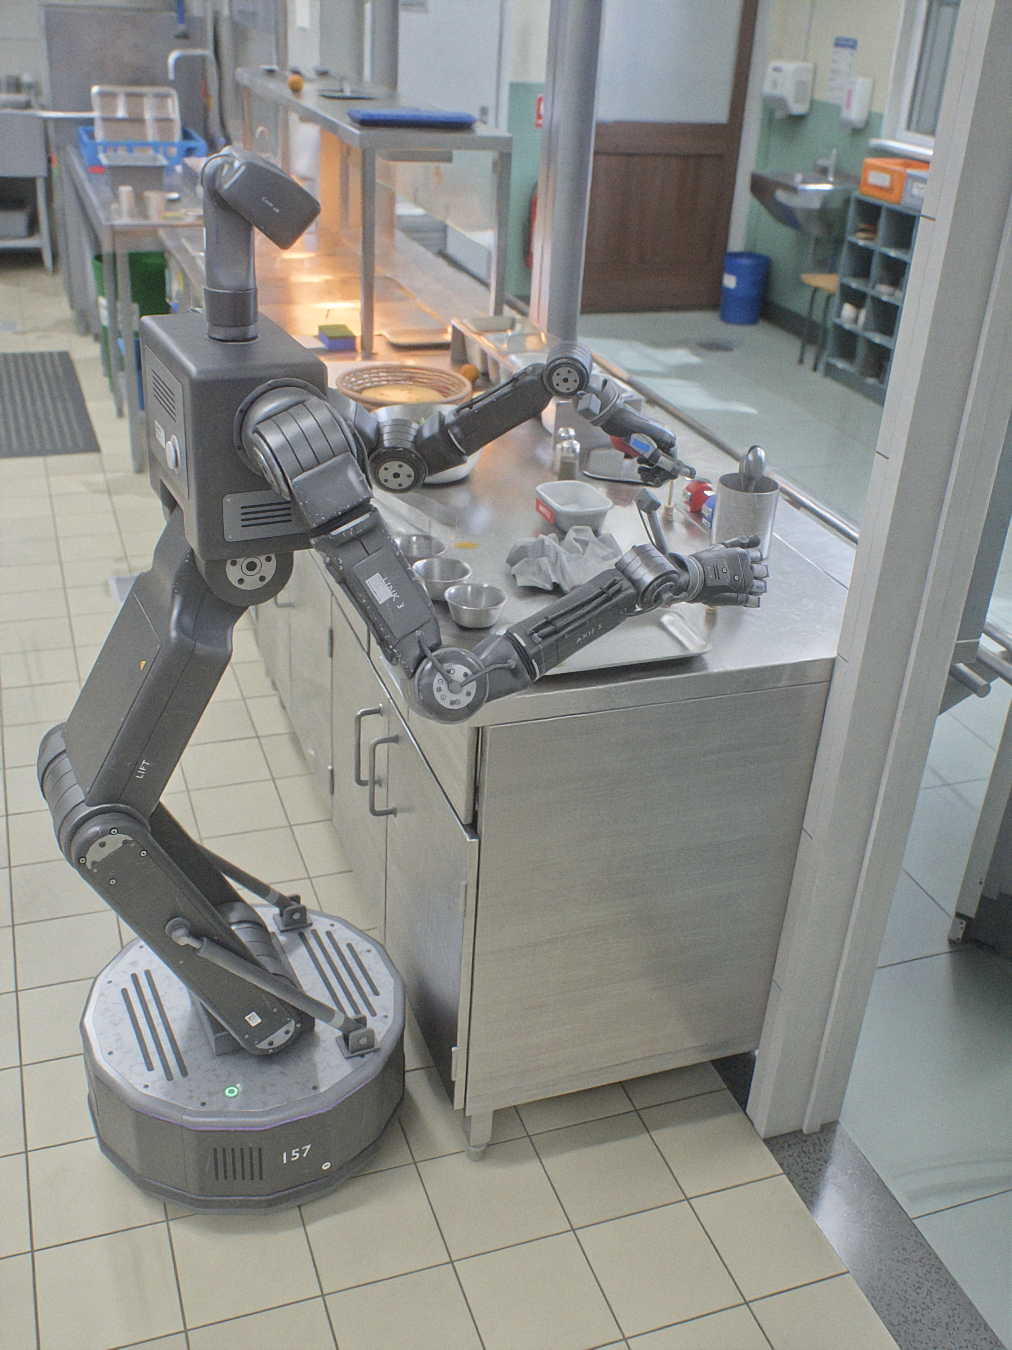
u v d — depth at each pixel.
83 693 1.877
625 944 2.035
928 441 1.709
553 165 3.083
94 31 5.924
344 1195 2.131
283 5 4.729
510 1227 2.095
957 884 2.965
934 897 2.918
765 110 7.349
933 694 1.923
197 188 5.007
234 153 1.565
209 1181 1.990
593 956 2.024
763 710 1.909
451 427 1.945
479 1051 2.036
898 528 1.758
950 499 1.750
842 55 6.708
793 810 2.023
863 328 6.290
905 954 2.741
